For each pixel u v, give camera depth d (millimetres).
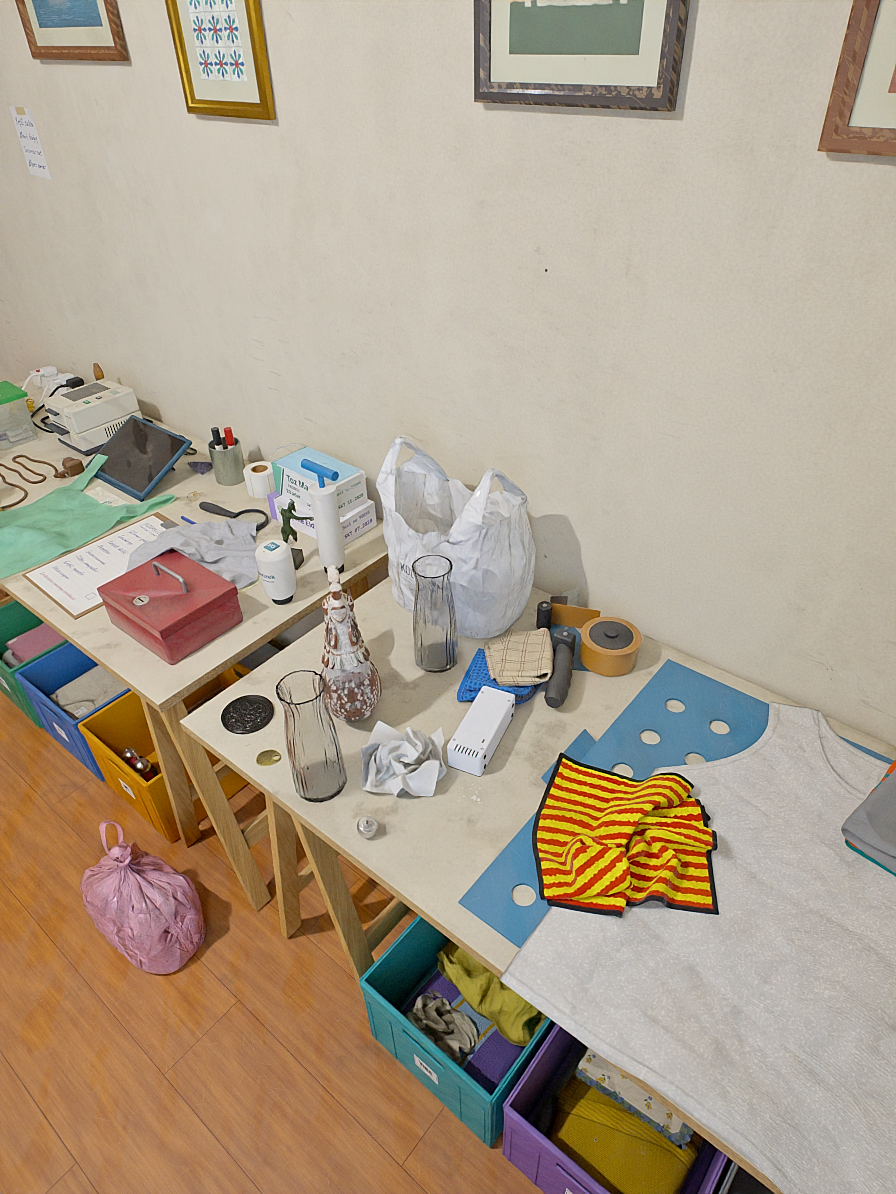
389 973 1500
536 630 1401
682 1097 778
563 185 1078
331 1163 1401
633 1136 1340
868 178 849
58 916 1802
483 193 1166
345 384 1599
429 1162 1398
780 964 902
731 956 911
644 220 1030
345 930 1441
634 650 1282
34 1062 1551
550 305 1189
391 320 1422
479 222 1196
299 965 1693
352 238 1383
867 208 863
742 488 1135
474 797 1116
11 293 2423
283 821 1385
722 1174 1353
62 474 1912
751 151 908
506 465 1419
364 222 1346
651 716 1226
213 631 1403
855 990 876
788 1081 804
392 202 1285
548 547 1456
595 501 1326
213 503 1809
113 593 1393
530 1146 1267
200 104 1433
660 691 1269
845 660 1168
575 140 1036
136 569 1452
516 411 1339
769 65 855
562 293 1165
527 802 1107
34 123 1855
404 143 1212
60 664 2212
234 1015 1613
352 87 1222
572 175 1063
